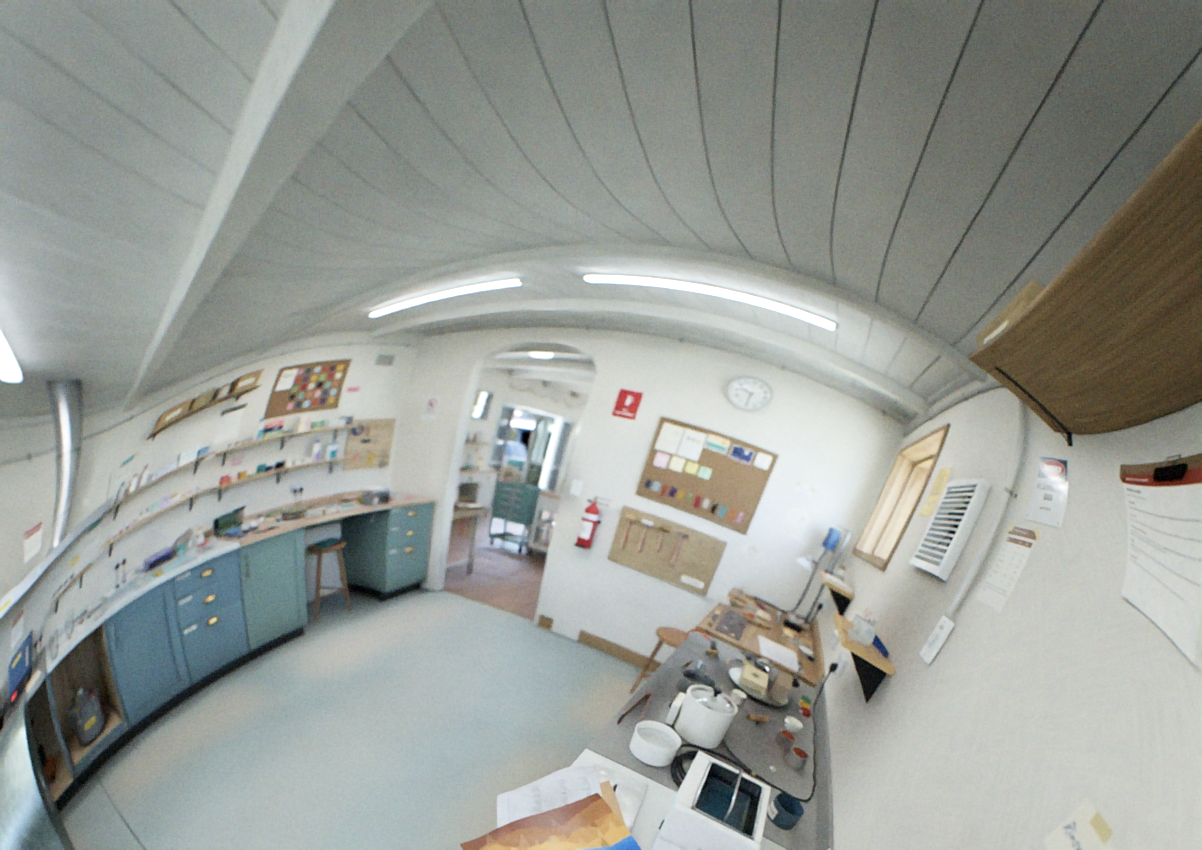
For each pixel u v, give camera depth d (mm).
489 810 2039
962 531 664
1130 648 184
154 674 1603
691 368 1757
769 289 509
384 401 2181
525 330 1717
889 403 1359
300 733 2039
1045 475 258
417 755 2152
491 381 4499
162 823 1453
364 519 2746
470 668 2820
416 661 2733
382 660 2655
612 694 3036
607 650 3463
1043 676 383
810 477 2054
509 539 4982
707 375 1766
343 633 2794
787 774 1205
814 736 1424
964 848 485
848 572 2106
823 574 1968
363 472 2631
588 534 2777
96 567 854
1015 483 397
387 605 3237
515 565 4642
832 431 1760
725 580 2762
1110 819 235
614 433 2277
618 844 830
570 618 3398
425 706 2431
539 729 2545
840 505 2099
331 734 2093
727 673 1577
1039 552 374
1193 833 90
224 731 1900
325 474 2313
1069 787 309
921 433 1154
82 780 1327
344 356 1385
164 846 1395
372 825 1805
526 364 3754
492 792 2119
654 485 2460
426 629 3070
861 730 1067
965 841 488
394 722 2274
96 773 1425
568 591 3243
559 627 3486
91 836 1232
